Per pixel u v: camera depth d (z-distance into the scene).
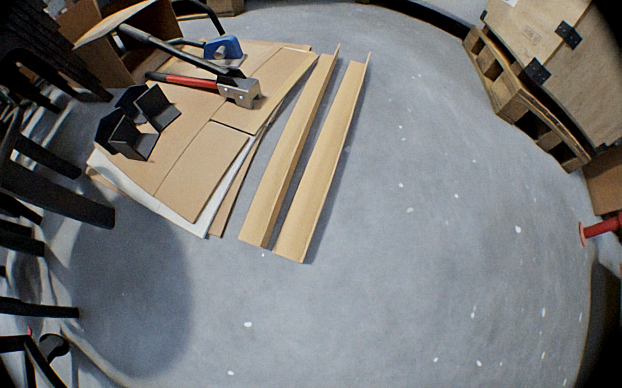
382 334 0.245
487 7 0.429
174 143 0.342
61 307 0.174
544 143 0.400
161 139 0.347
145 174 0.315
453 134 0.405
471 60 0.611
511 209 0.328
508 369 0.175
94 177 0.331
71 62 0.256
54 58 0.202
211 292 0.268
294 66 0.437
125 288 0.253
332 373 0.221
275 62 0.444
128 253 0.280
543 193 0.349
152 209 0.298
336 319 0.257
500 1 0.333
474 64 0.589
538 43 0.223
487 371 0.187
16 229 0.199
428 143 0.388
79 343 0.182
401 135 0.392
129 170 0.318
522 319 0.220
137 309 0.241
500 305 0.244
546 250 0.279
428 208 0.328
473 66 0.591
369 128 0.395
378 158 0.366
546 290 0.235
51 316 0.140
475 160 0.378
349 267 0.289
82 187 0.328
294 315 0.260
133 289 0.255
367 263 0.291
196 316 0.250
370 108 0.419
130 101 0.348
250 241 0.298
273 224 0.302
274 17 0.637
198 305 0.257
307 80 0.452
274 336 0.246
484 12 0.460
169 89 0.412
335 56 0.436
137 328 0.227
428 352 0.226
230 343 0.237
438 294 0.266
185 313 0.250
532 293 0.241
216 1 0.585
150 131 0.356
